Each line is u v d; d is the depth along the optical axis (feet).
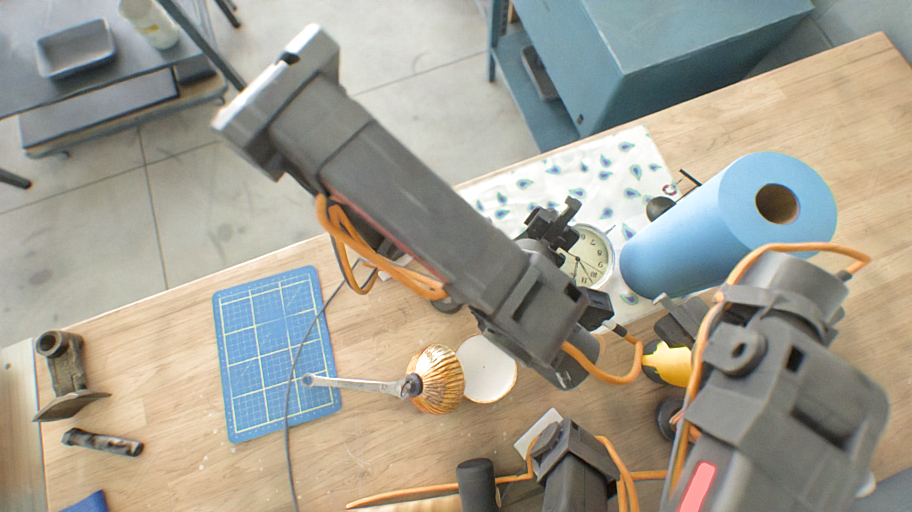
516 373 1.863
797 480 0.664
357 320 2.095
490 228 0.894
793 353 0.761
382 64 6.018
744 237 1.237
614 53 2.625
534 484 1.885
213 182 5.537
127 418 1.980
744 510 0.653
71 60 4.682
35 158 5.355
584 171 2.302
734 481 0.673
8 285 5.183
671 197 2.254
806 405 0.712
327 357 2.036
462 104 5.823
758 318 0.917
